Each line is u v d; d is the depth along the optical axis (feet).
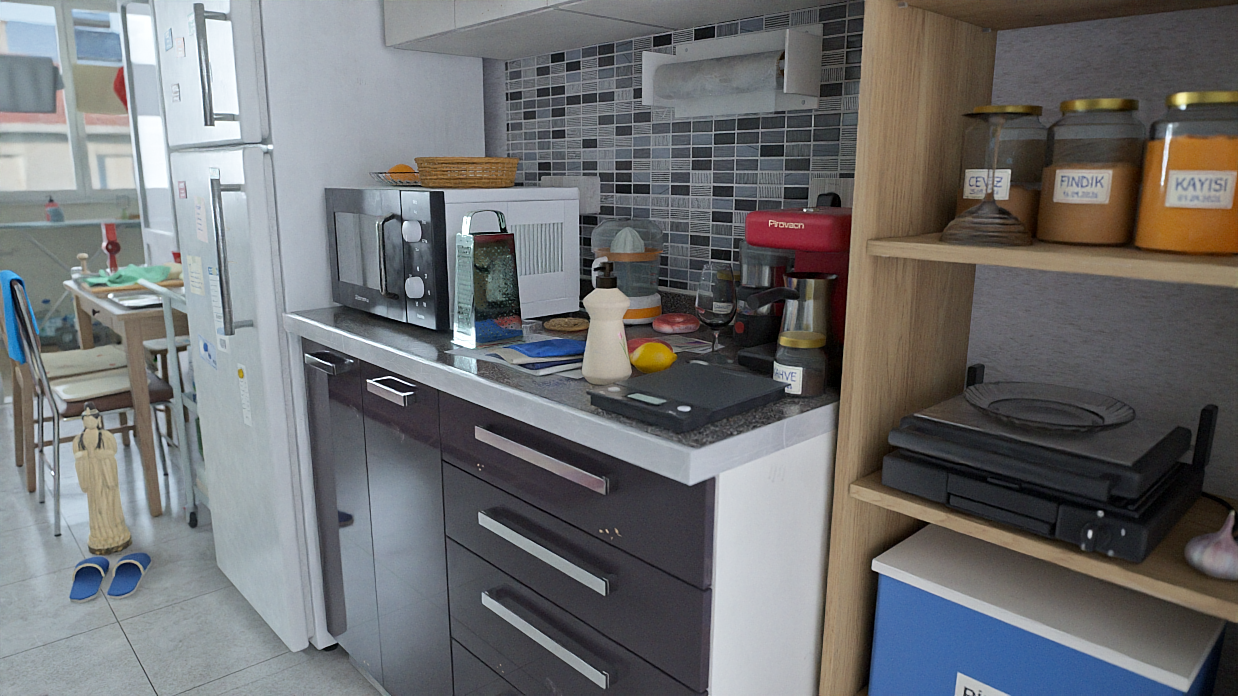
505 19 4.881
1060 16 3.318
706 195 5.219
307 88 5.694
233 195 5.750
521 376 3.932
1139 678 2.779
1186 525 3.006
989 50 3.702
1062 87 3.569
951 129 3.567
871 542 3.685
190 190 6.544
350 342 4.902
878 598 3.547
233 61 5.368
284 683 6.226
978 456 2.852
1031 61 3.649
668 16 4.739
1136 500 2.757
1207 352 3.304
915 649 3.438
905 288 3.510
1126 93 3.386
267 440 5.974
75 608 7.258
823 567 3.670
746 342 4.506
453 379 4.033
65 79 18.141
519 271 5.154
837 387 3.737
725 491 3.059
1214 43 3.129
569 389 3.698
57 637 6.792
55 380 9.892
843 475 3.437
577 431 3.334
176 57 6.331
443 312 4.822
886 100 3.158
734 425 3.174
